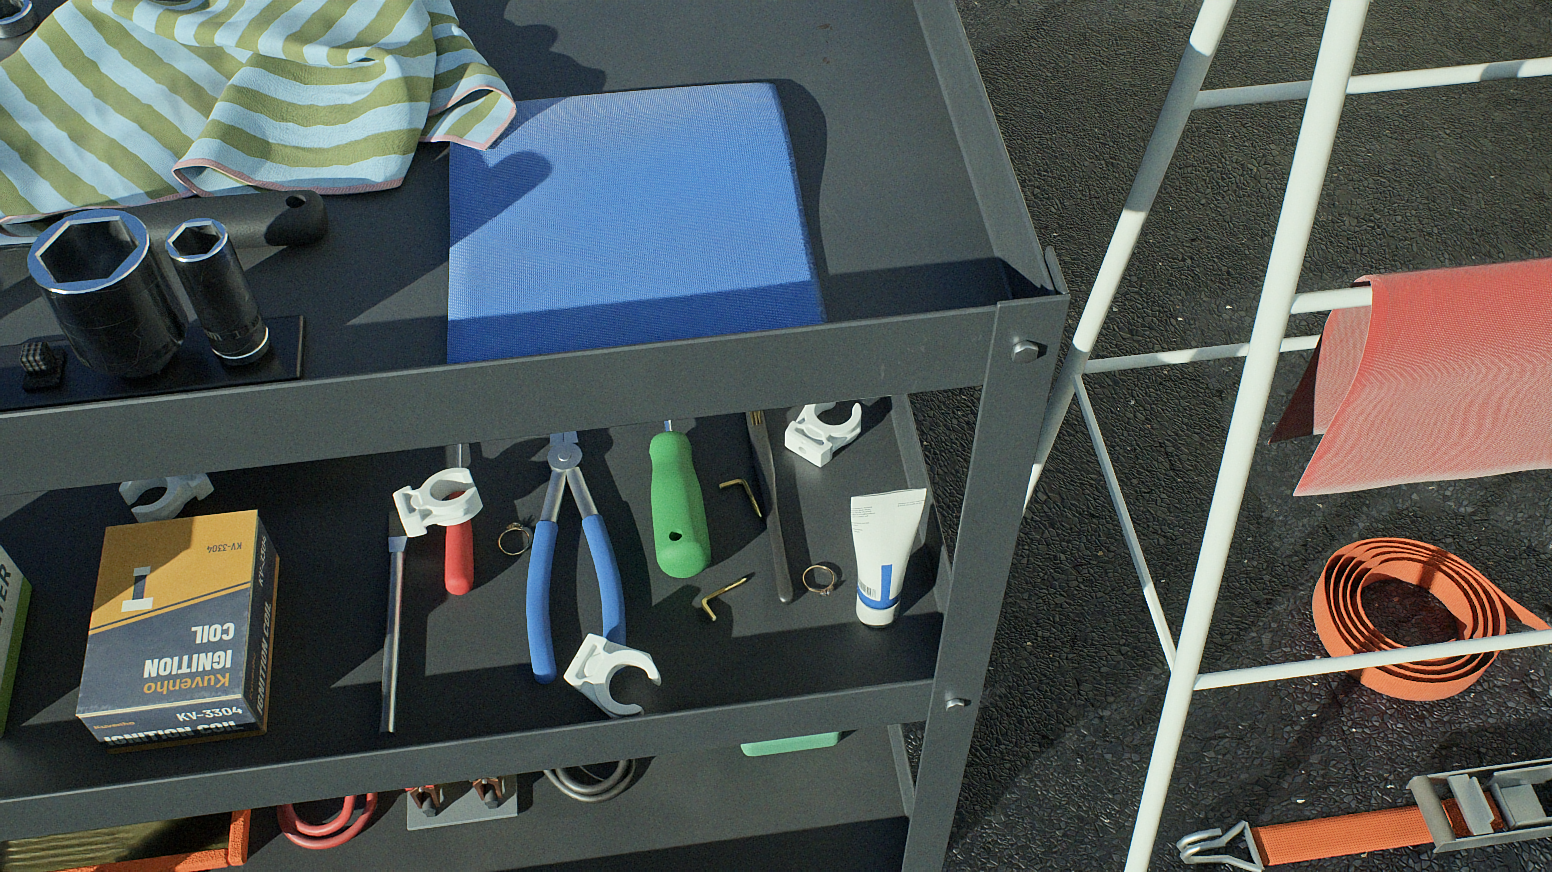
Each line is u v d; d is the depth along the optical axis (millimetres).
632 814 1162
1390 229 1794
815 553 941
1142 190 908
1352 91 852
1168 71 1977
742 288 650
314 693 882
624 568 934
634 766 1179
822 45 761
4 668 876
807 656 895
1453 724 1393
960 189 695
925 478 921
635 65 752
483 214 675
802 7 780
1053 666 1432
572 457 975
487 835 1152
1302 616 1465
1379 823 1331
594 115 709
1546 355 778
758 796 1171
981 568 738
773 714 838
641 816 1161
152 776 850
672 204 680
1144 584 998
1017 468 673
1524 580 1489
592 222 673
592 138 697
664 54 757
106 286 561
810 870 1134
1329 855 1314
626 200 680
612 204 678
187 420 573
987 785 1357
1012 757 1374
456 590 914
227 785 814
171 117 713
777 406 618
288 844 1148
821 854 1141
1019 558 1508
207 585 869
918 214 685
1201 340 1686
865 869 1134
